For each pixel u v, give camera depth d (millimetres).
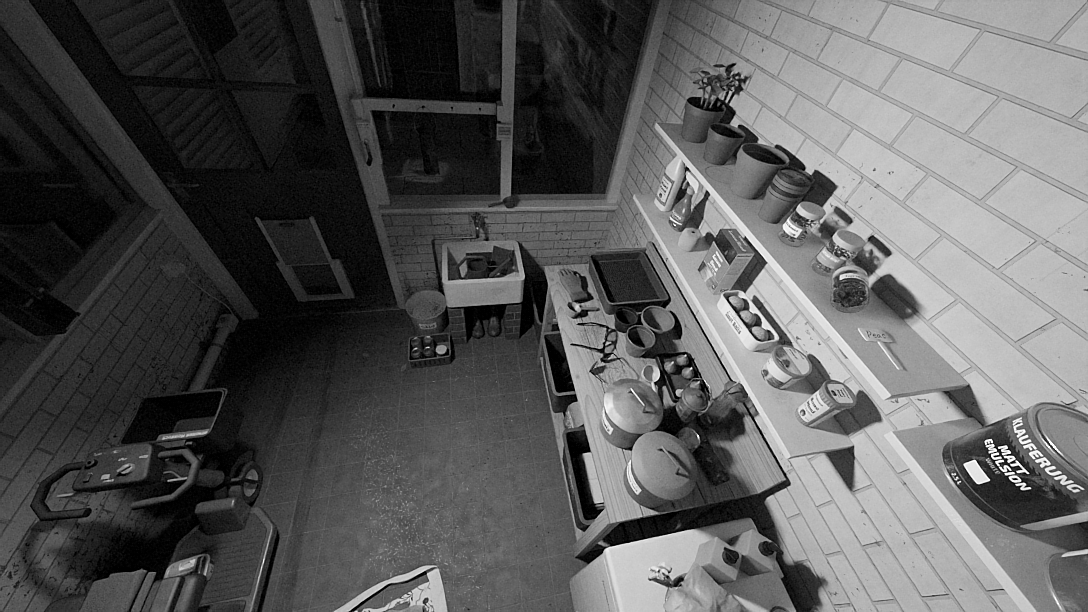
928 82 769
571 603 1716
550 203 2311
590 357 1578
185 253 2058
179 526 1745
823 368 1047
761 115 1200
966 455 619
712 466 1311
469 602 1678
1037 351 645
